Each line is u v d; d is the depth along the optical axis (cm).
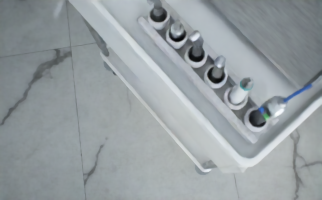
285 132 51.4
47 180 137.4
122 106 142.9
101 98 143.9
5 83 146.6
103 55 122.8
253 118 49.1
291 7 57.5
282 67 55.3
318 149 136.8
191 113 54.2
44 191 136.5
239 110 53.5
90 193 135.8
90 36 150.1
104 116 142.2
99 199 135.2
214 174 135.9
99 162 138.3
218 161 67.3
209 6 58.1
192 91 55.0
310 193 133.3
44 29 151.4
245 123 51.1
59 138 140.8
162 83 56.7
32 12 153.4
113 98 143.8
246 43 56.5
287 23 56.9
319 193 133.2
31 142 140.8
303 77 54.8
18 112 143.7
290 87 54.7
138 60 60.4
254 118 48.7
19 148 140.5
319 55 55.5
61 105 143.8
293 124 51.6
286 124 52.8
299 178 134.6
